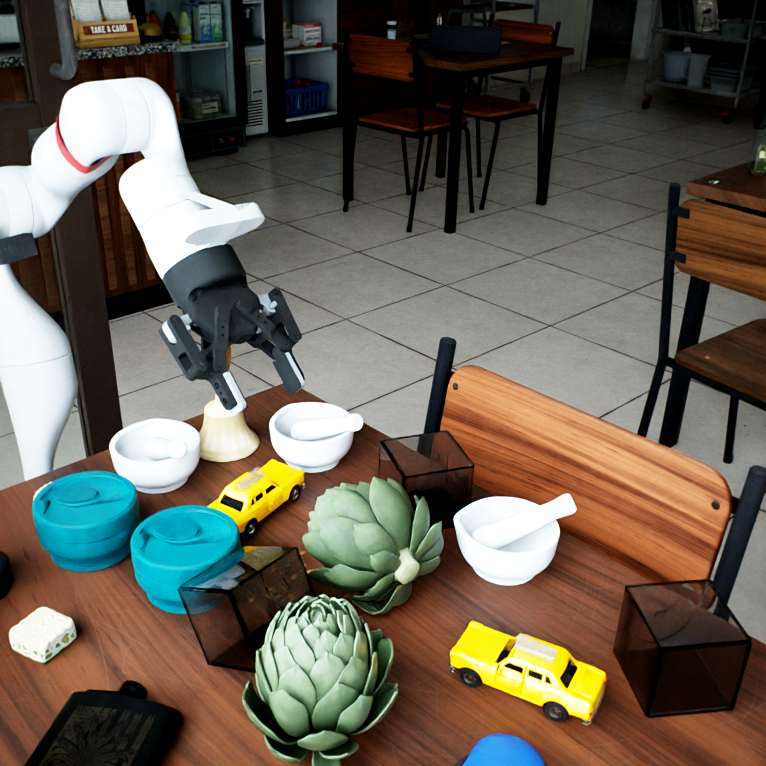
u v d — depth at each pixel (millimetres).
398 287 3640
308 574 861
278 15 5522
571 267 3876
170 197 873
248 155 5465
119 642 831
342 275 3746
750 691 792
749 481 935
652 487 1019
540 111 4605
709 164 5471
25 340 1149
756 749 738
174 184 878
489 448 1175
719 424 2721
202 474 1075
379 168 5253
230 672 801
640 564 1047
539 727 753
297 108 5965
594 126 6353
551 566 937
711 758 729
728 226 1822
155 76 3070
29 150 1548
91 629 845
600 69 8562
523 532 914
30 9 1467
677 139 6043
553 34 4489
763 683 800
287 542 964
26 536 965
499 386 1147
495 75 7668
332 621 685
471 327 3310
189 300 866
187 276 863
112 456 1022
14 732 739
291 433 1108
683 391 2514
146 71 3035
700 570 996
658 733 750
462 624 859
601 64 8832
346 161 4577
